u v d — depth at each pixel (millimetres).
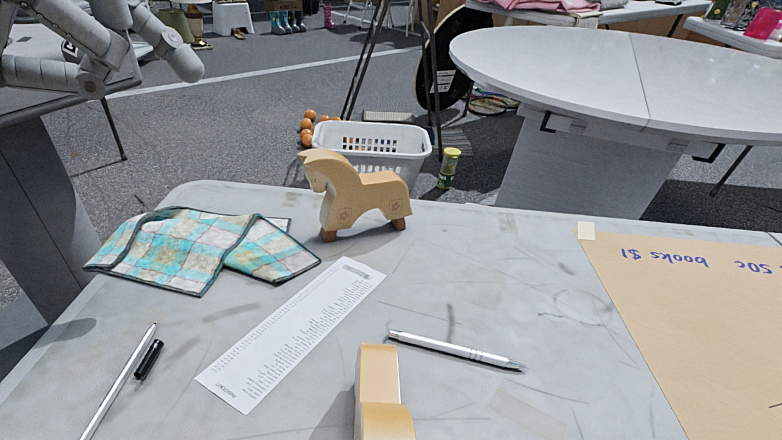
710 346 425
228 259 480
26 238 703
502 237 561
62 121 2629
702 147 1007
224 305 440
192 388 362
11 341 930
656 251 551
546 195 1622
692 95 1042
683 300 478
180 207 549
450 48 1327
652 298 478
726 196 2253
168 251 490
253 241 517
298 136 2621
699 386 386
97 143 2410
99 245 838
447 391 371
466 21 2616
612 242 563
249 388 363
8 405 342
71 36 265
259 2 6538
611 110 926
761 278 516
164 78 3393
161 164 2249
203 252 482
